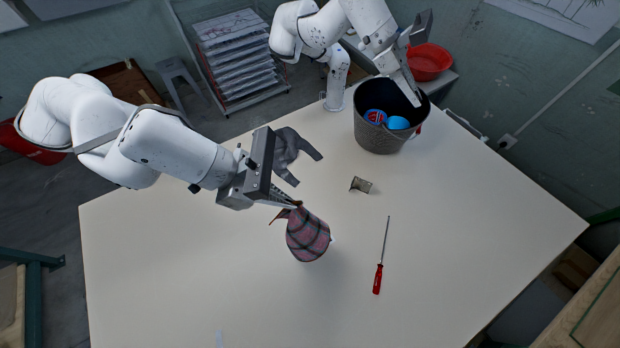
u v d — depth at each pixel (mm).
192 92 2557
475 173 1049
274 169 1059
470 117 1791
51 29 1664
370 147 1067
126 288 819
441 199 984
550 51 1241
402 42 496
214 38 1839
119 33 1878
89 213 971
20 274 1416
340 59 1012
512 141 1584
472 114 1766
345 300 791
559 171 1463
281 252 877
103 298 804
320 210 965
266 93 2364
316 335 741
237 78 2181
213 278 833
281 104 2458
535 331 1236
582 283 1335
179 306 788
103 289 818
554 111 1345
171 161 308
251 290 811
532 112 1437
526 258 855
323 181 1037
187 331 751
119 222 948
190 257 872
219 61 1936
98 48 1875
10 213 1842
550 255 859
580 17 993
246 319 766
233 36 1852
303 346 726
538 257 856
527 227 916
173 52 2183
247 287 816
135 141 279
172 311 781
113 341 739
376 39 489
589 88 1184
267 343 731
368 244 889
